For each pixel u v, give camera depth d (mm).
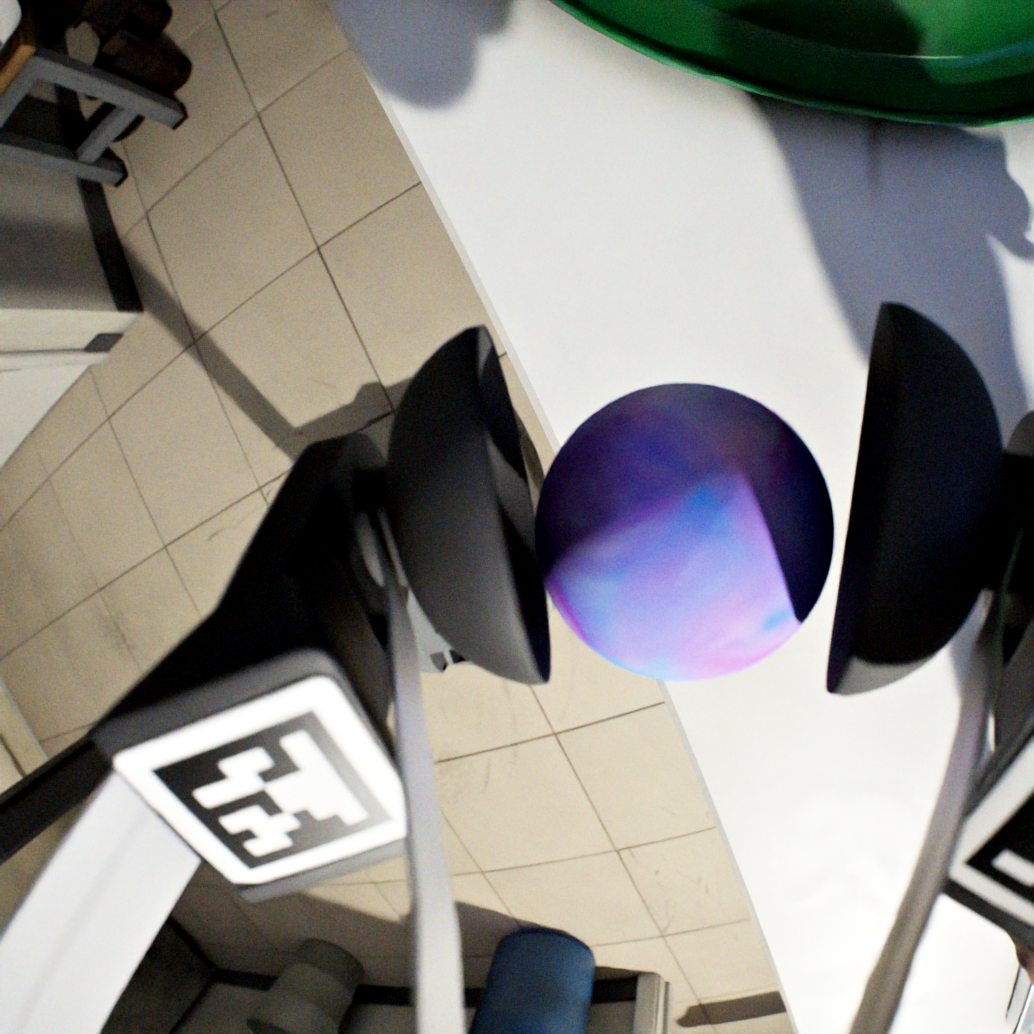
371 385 943
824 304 128
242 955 1635
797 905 177
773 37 108
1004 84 92
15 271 731
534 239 141
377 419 958
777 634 54
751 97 117
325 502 51
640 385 145
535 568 80
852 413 133
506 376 887
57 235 834
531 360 150
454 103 135
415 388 51
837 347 130
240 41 816
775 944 185
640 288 139
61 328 871
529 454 848
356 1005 1404
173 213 943
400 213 852
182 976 1558
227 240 933
